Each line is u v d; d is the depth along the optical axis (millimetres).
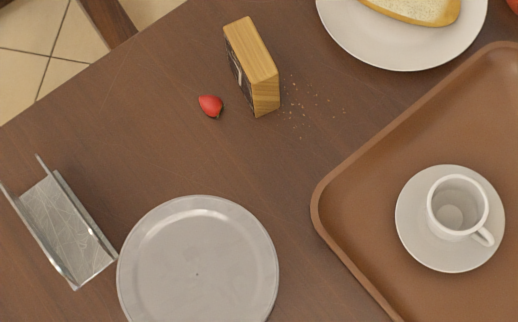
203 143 900
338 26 923
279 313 835
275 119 906
